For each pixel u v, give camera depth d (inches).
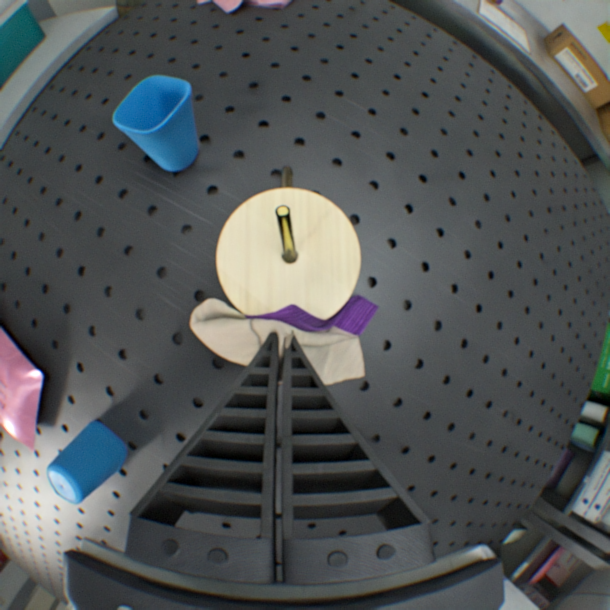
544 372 13.41
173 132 7.43
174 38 10.24
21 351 8.22
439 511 12.21
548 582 14.73
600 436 21.90
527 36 16.74
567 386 14.01
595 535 9.96
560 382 13.80
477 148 12.68
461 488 12.42
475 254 12.42
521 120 13.66
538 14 14.42
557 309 13.63
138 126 7.79
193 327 6.21
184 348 10.38
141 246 10.12
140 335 10.09
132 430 9.91
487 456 12.67
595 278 14.83
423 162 12.04
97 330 9.75
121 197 10.17
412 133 12.00
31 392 7.74
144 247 10.14
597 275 14.93
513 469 13.15
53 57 8.58
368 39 11.83
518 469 13.25
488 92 13.38
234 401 3.41
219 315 6.13
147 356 10.13
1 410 6.68
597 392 24.59
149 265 10.18
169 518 2.28
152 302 10.19
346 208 11.41
